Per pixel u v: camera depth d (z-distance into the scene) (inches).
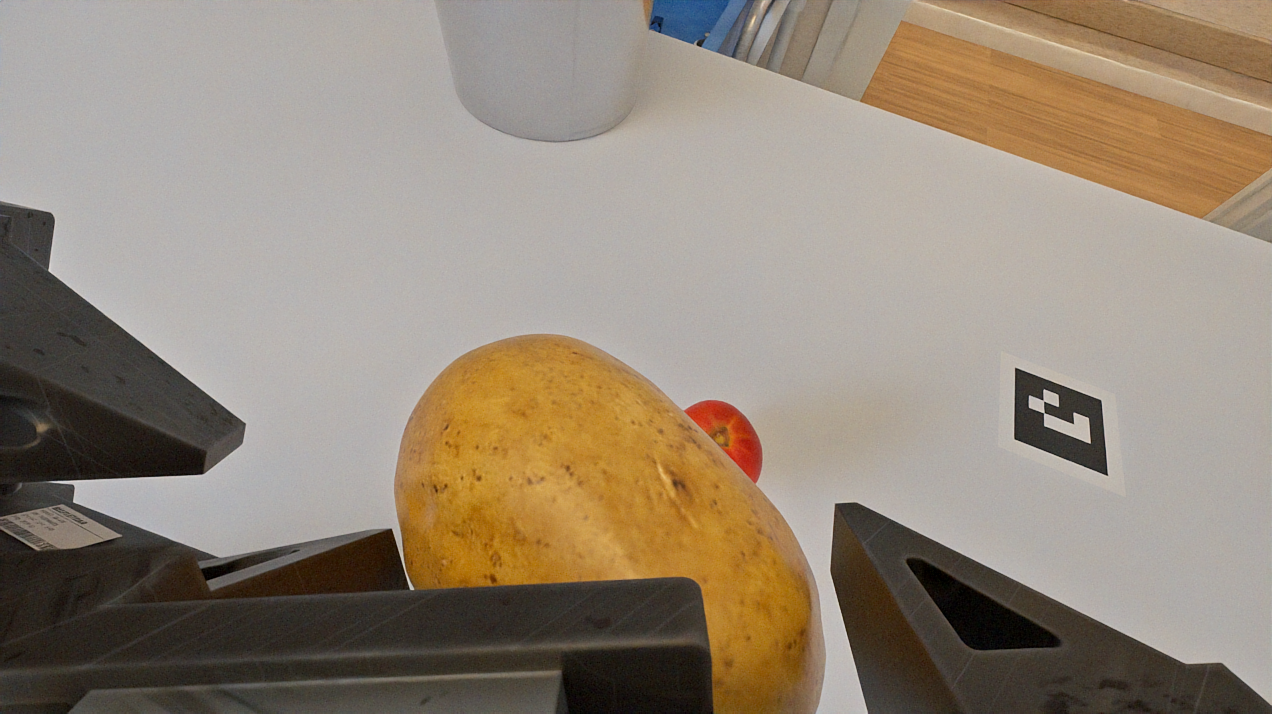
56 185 17.20
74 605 2.00
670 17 46.45
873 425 15.95
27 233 3.95
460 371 4.09
